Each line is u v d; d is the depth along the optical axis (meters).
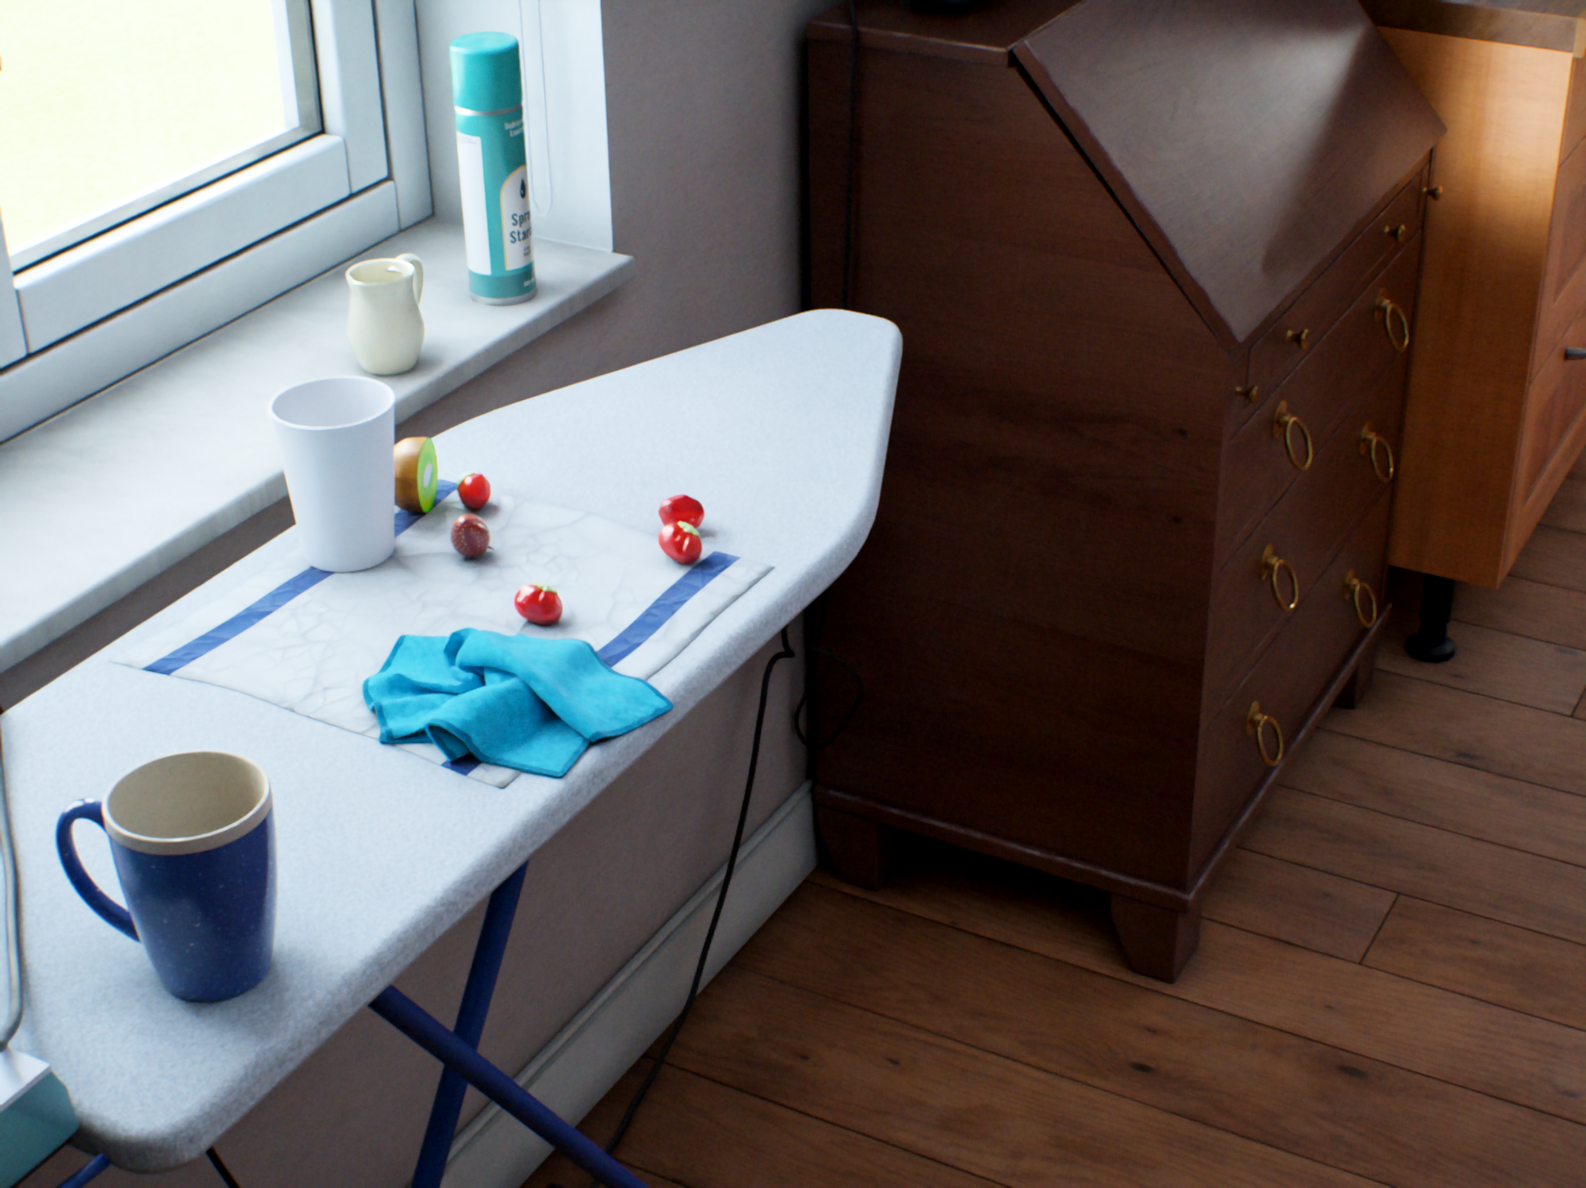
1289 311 2.481
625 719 1.539
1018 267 2.398
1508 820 2.962
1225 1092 2.536
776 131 2.426
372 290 1.924
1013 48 2.307
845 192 2.459
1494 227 2.948
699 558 1.729
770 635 1.677
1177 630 2.494
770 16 2.362
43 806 1.466
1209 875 2.671
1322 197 2.562
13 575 1.679
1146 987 2.691
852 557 1.772
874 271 2.484
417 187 2.256
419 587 1.699
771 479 1.840
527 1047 2.404
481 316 2.073
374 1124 2.186
